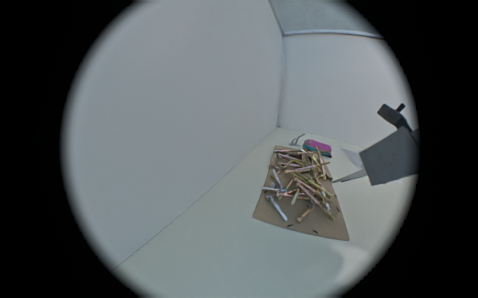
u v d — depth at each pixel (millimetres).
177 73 122
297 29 519
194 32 110
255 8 196
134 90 81
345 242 106
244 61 253
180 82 132
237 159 377
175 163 164
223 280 88
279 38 478
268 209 212
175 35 91
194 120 179
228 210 214
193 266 102
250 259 119
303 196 235
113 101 65
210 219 190
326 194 206
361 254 73
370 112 408
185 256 114
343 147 510
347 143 574
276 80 591
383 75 259
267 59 389
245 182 299
